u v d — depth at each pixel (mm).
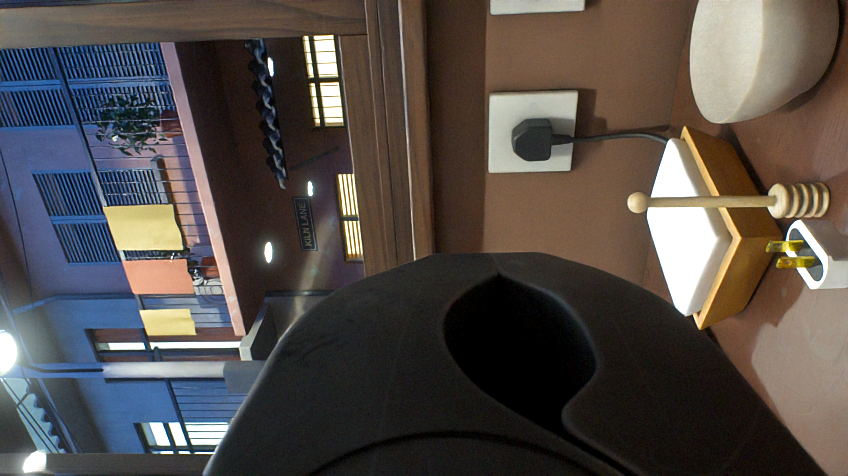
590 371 82
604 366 76
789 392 389
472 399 71
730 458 60
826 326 348
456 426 66
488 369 121
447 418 68
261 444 65
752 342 436
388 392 73
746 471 58
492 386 124
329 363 79
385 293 103
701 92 408
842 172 331
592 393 71
